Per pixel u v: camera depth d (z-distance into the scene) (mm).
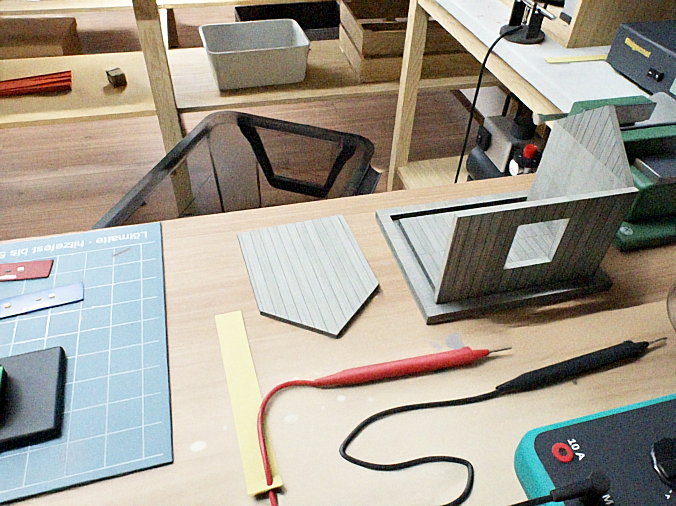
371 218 449
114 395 313
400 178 1609
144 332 347
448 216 441
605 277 395
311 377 331
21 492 270
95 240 410
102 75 1611
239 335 350
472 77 1709
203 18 2932
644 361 351
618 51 813
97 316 356
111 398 311
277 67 1568
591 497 243
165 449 290
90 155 1905
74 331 346
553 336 363
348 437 299
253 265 394
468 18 1005
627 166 347
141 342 341
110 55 1717
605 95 774
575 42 896
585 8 856
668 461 260
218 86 1565
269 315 362
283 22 1692
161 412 306
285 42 1731
